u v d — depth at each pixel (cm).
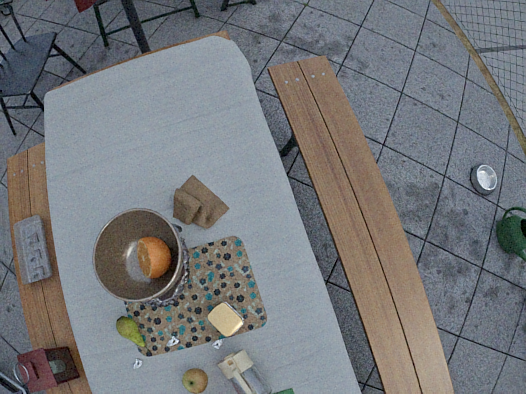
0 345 149.3
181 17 217.0
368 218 131.0
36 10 223.9
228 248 96.2
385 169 188.5
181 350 87.8
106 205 98.8
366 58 210.7
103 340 86.8
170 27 214.1
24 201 127.9
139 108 108.5
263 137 105.7
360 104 200.0
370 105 200.1
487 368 156.3
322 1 225.2
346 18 220.8
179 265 76.0
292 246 96.5
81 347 85.4
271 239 97.4
